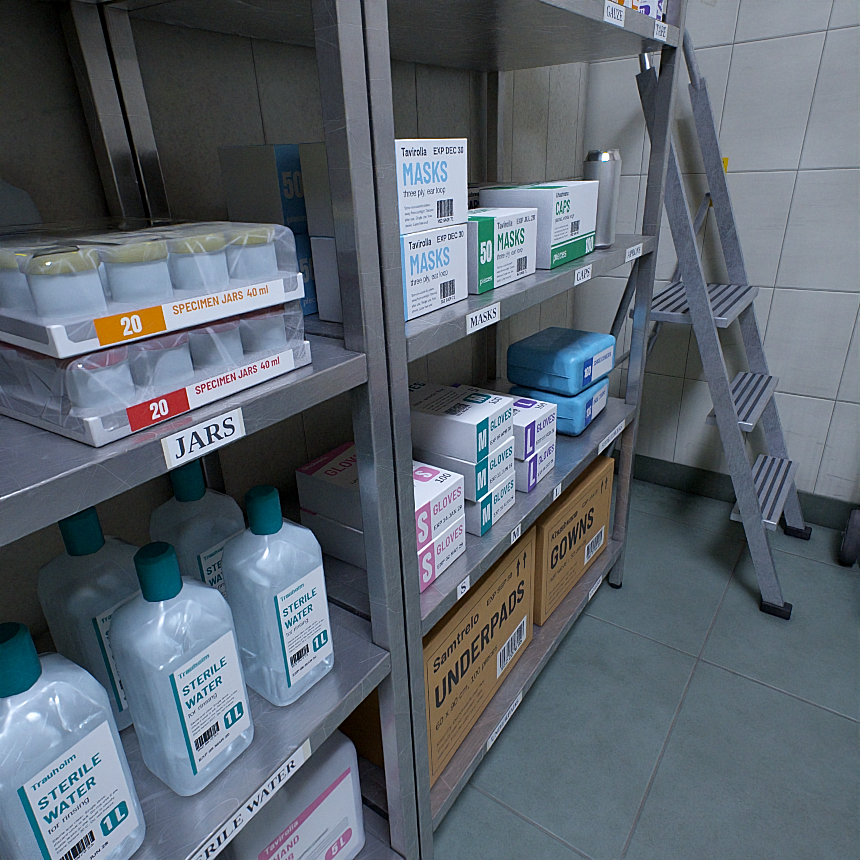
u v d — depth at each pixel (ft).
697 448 6.667
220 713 1.961
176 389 1.526
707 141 5.362
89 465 1.326
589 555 4.878
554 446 3.816
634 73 5.800
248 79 3.011
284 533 3.299
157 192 2.598
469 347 5.212
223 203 3.025
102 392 1.515
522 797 3.750
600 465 4.777
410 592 2.521
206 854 1.857
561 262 3.344
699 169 5.760
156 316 1.447
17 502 1.225
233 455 3.379
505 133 5.002
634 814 3.643
